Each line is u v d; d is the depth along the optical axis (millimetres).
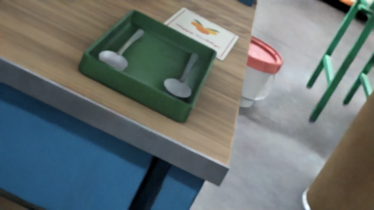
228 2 1075
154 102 600
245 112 2955
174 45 769
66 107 575
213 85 726
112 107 575
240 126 2795
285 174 2584
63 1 746
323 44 4703
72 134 604
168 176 603
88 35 692
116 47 687
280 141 2846
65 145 610
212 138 610
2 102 602
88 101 569
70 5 745
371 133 2182
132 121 571
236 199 2246
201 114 645
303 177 2634
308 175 2671
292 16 5039
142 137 576
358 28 5777
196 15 923
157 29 768
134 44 717
